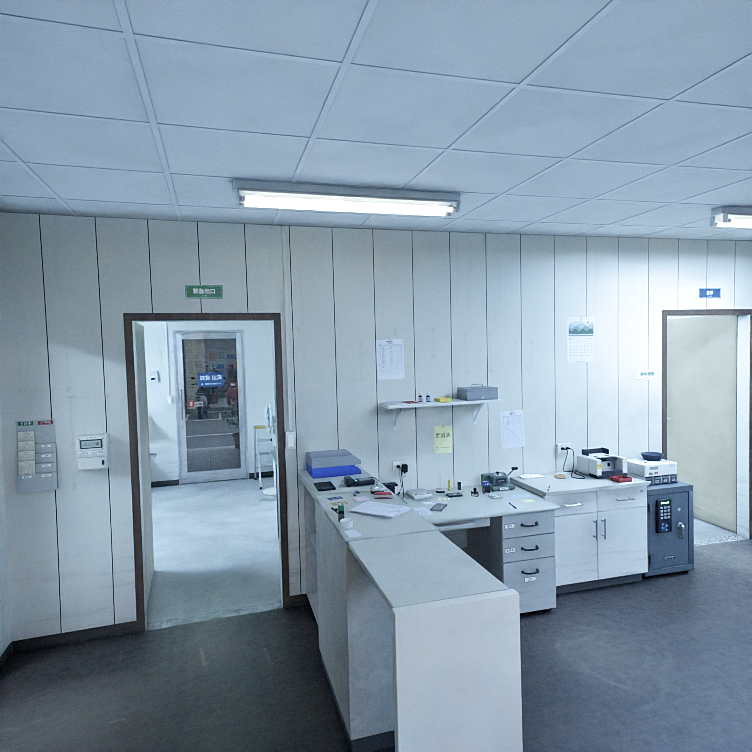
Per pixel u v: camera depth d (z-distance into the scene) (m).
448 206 3.221
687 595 4.027
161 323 7.556
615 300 4.632
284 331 3.869
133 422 3.614
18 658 3.435
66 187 2.888
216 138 2.259
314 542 3.757
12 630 3.482
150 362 7.538
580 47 1.649
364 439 4.068
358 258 3.997
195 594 4.218
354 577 2.479
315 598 3.868
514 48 1.640
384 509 2.873
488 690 1.887
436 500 3.928
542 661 3.223
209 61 1.671
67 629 3.567
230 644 3.490
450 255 4.198
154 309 3.627
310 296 3.911
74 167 2.578
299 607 3.953
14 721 2.856
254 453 7.751
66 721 2.834
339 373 3.994
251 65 1.696
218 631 3.655
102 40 1.558
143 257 3.596
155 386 7.569
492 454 4.371
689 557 4.387
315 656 3.325
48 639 3.535
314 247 3.904
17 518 3.461
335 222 3.775
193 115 2.041
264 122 2.111
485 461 4.356
